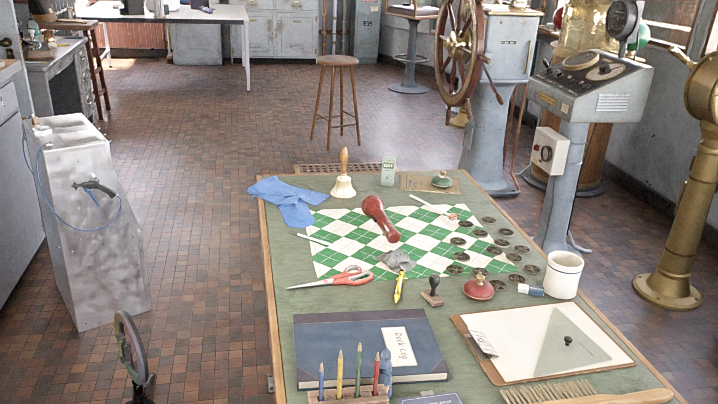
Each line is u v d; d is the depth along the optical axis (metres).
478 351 1.168
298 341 1.141
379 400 0.944
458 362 1.141
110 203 2.373
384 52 8.141
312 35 7.638
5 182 2.595
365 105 6.072
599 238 3.551
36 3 4.743
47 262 3.000
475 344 1.188
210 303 2.742
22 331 2.490
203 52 7.389
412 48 6.570
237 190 3.941
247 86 6.300
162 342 2.469
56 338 2.459
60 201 2.253
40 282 2.832
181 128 5.089
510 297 1.360
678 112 3.767
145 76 6.761
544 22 5.366
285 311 1.267
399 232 1.557
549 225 3.176
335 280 1.368
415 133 5.283
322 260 1.470
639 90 2.717
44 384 2.213
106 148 2.281
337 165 4.436
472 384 1.086
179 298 2.766
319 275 1.405
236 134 5.013
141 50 7.676
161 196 3.795
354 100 4.696
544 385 1.080
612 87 2.683
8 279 2.585
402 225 1.671
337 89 6.639
